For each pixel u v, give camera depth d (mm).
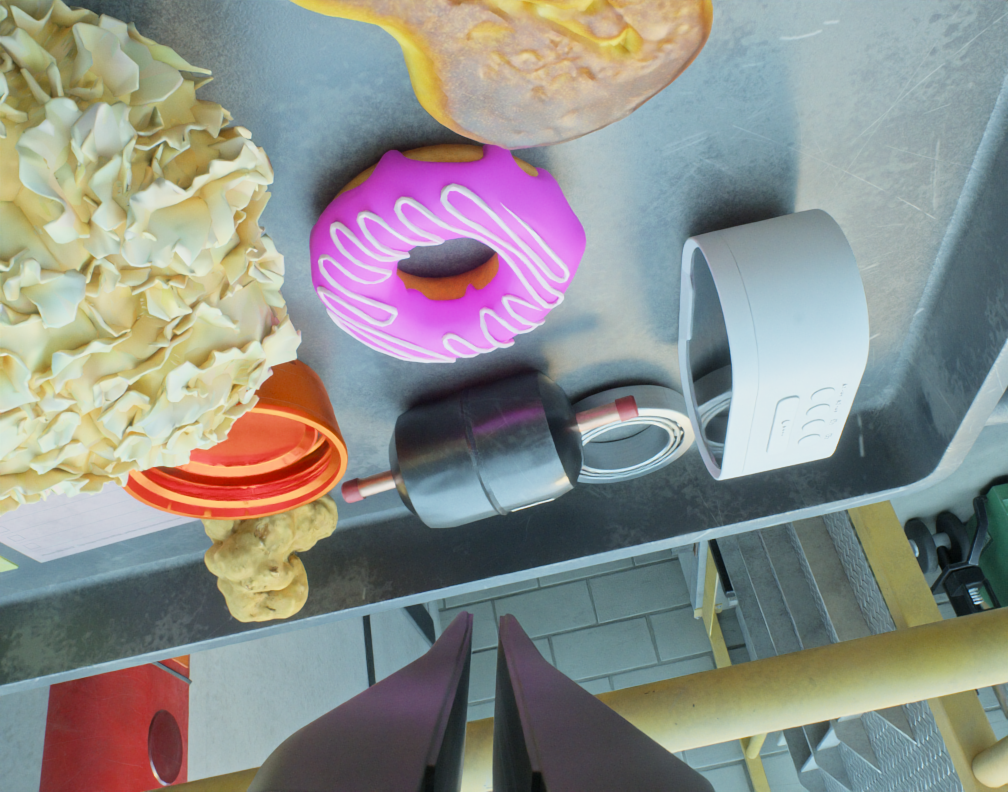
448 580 531
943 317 453
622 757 115
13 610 565
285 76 290
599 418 436
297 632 1527
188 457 304
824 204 386
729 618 3559
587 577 3738
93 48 222
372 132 315
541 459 416
